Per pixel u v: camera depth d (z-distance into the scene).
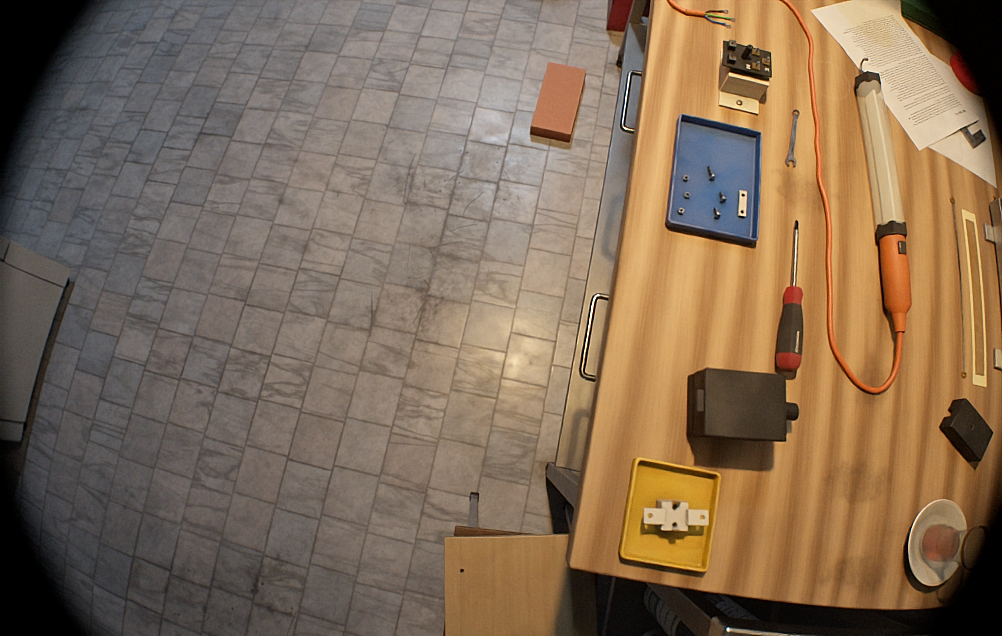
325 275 1.524
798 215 0.592
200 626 1.262
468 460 1.384
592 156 1.624
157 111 1.696
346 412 1.419
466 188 1.596
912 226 0.590
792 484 0.512
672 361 0.547
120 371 1.449
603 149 1.631
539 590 0.875
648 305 0.563
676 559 0.492
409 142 1.641
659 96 0.635
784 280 0.571
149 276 1.528
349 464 1.382
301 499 1.357
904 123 0.631
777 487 0.512
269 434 1.403
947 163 0.616
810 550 0.494
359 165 1.620
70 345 1.470
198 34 1.789
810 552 0.493
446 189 1.596
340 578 1.304
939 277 0.572
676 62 0.650
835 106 0.635
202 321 1.489
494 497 1.359
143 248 1.554
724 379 0.478
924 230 0.588
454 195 1.590
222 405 1.423
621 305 0.563
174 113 1.690
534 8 1.790
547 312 1.491
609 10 1.706
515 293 1.507
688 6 0.678
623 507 0.509
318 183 1.605
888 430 0.525
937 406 0.530
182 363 1.455
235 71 1.732
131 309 1.500
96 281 1.526
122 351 1.465
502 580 0.880
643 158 0.611
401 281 1.518
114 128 1.683
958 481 0.507
